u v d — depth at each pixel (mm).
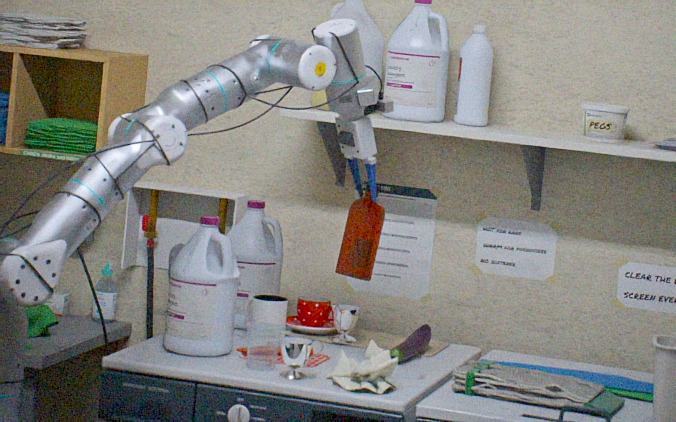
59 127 4920
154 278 5087
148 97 5086
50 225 3861
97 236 5129
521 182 4816
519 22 4813
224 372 4174
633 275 4742
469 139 4851
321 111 4743
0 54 5193
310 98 4965
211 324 4308
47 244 3838
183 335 4307
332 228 4952
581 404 4083
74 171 5145
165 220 5072
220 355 4344
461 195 4859
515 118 4819
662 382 4027
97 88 5119
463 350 4654
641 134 4734
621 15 4744
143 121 4014
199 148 5049
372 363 4156
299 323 4724
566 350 4791
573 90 4778
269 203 4998
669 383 4022
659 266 4724
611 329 4760
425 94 4682
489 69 4718
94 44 5126
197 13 5046
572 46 4778
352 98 4260
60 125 4913
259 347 4366
